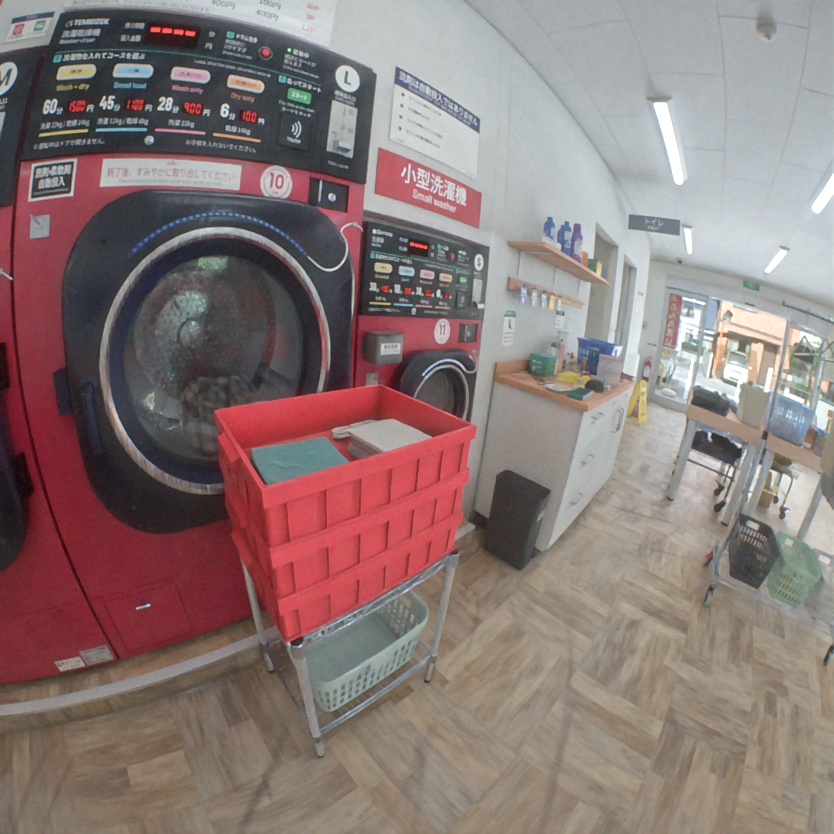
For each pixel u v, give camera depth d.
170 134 0.553
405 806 0.628
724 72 0.703
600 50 1.040
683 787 0.485
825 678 0.471
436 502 0.745
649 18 0.679
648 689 0.902
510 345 1.834
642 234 3.690
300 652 0.564
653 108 1.291
